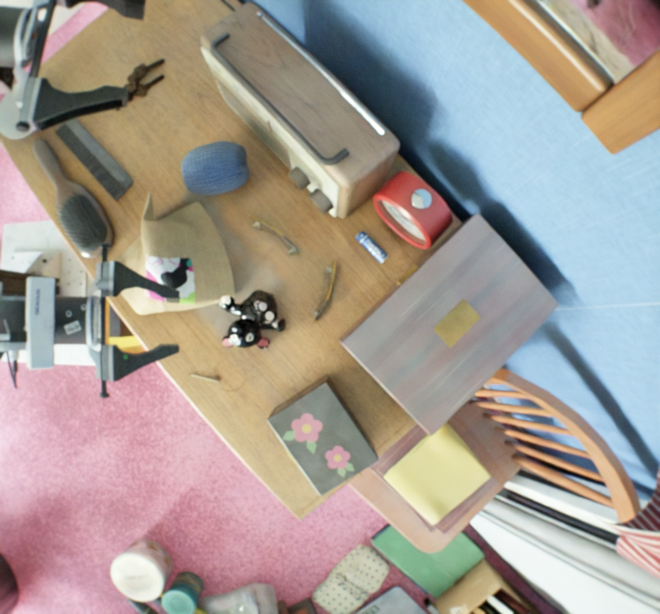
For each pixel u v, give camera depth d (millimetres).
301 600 1364
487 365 470
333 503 1403
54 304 385
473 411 973
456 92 400
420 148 562
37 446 1398
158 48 588
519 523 941
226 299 533
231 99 522
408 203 469
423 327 472
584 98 249
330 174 432
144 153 580
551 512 972
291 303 572
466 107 406
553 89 292
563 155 339
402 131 567
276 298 572
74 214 553
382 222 578
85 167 575
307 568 1389
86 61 587
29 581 1368
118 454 1402
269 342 560
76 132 577
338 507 1403
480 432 971
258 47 429
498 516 1033
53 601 1365
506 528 960
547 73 260
